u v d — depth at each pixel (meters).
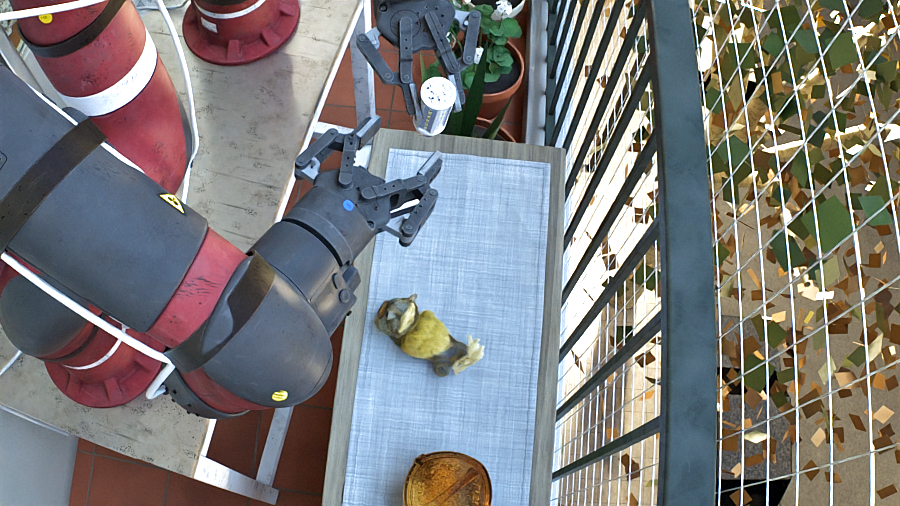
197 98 1.134
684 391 0.626
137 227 0.402
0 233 0.369
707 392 0.626
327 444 1.606
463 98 0.759
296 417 1.625
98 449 1.550
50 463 1.404
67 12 0.510
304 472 1.577
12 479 1.229
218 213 1.059
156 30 1.186
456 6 1.783
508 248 1.031
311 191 0.668
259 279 0.455
